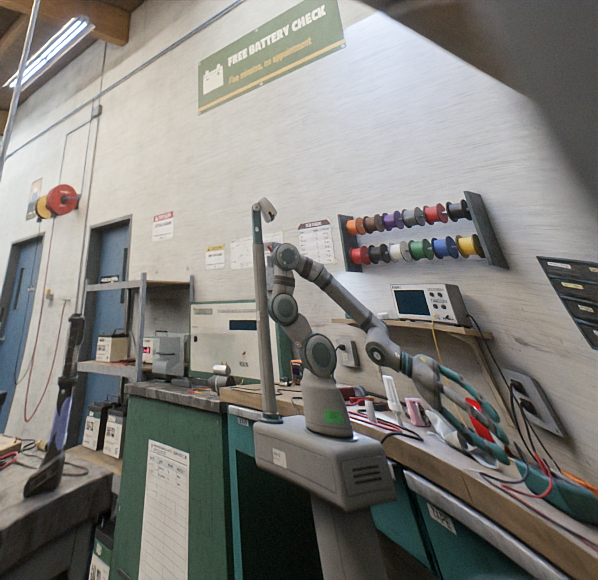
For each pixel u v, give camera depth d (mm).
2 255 7735
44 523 1432
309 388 1698
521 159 2379
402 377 2518
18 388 5754
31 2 5922
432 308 2330
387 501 1623
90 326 5190
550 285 2196
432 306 2332
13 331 6778
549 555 1598
